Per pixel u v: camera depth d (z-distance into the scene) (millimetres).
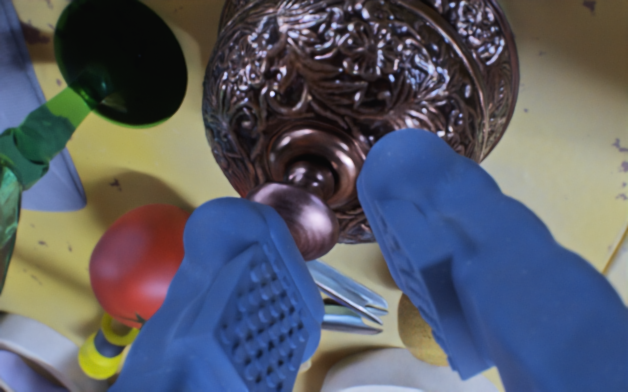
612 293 74
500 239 93
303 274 131
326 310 306
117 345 360
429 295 95
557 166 229
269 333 116
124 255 257
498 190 108
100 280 262
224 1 225
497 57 195
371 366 317
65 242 346
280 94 172
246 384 104
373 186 116
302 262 132
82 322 398
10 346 405
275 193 156
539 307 77
